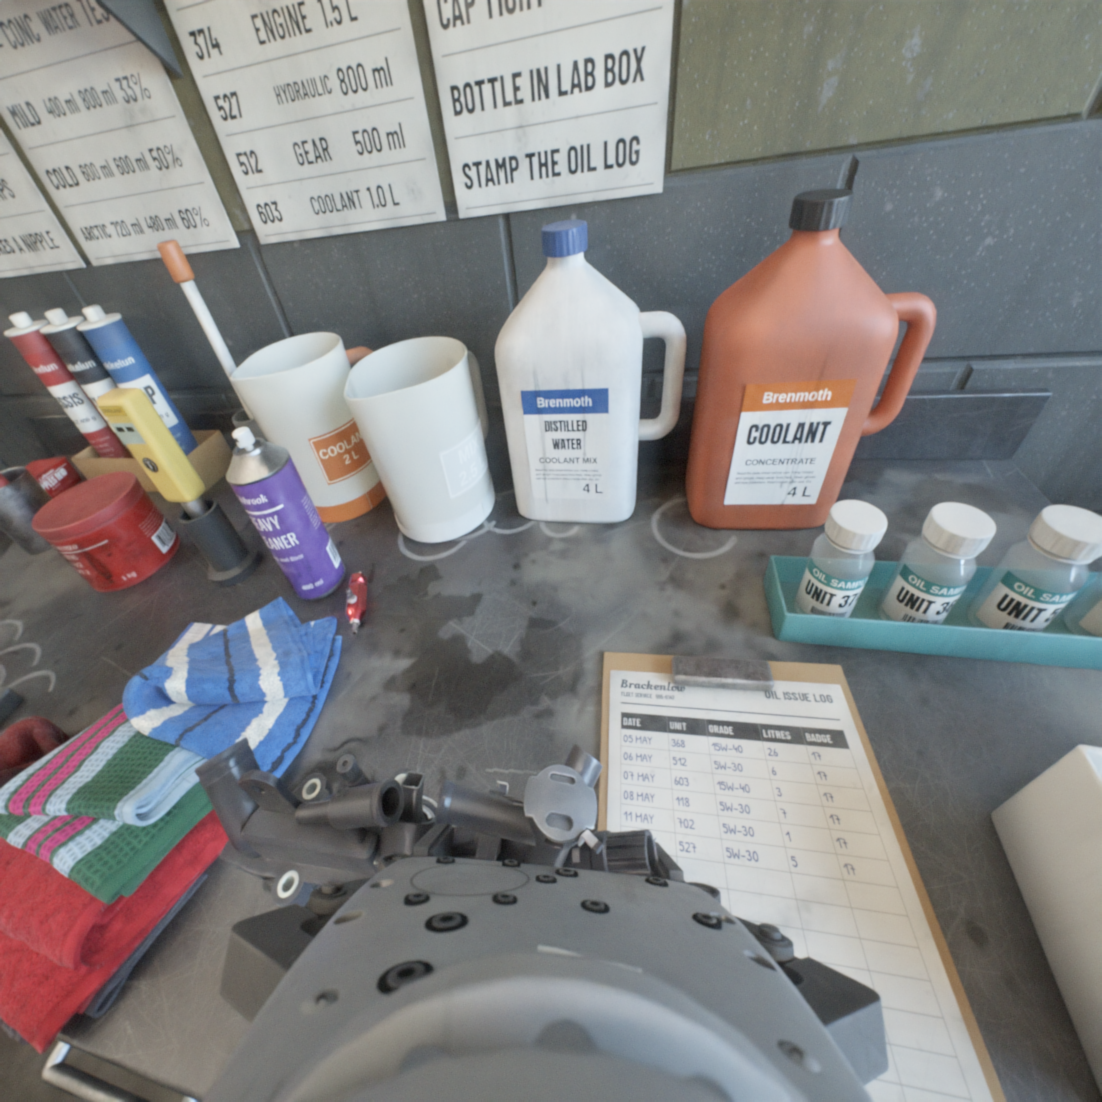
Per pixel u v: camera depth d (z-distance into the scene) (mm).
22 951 304
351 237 612
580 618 486
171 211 635
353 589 527
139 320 763
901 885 295
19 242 715
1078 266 476
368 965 68
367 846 206
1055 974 260
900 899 290
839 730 367
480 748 400
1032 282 492
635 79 457
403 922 82
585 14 437
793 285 401
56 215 681
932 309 418
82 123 590
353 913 89
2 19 539
